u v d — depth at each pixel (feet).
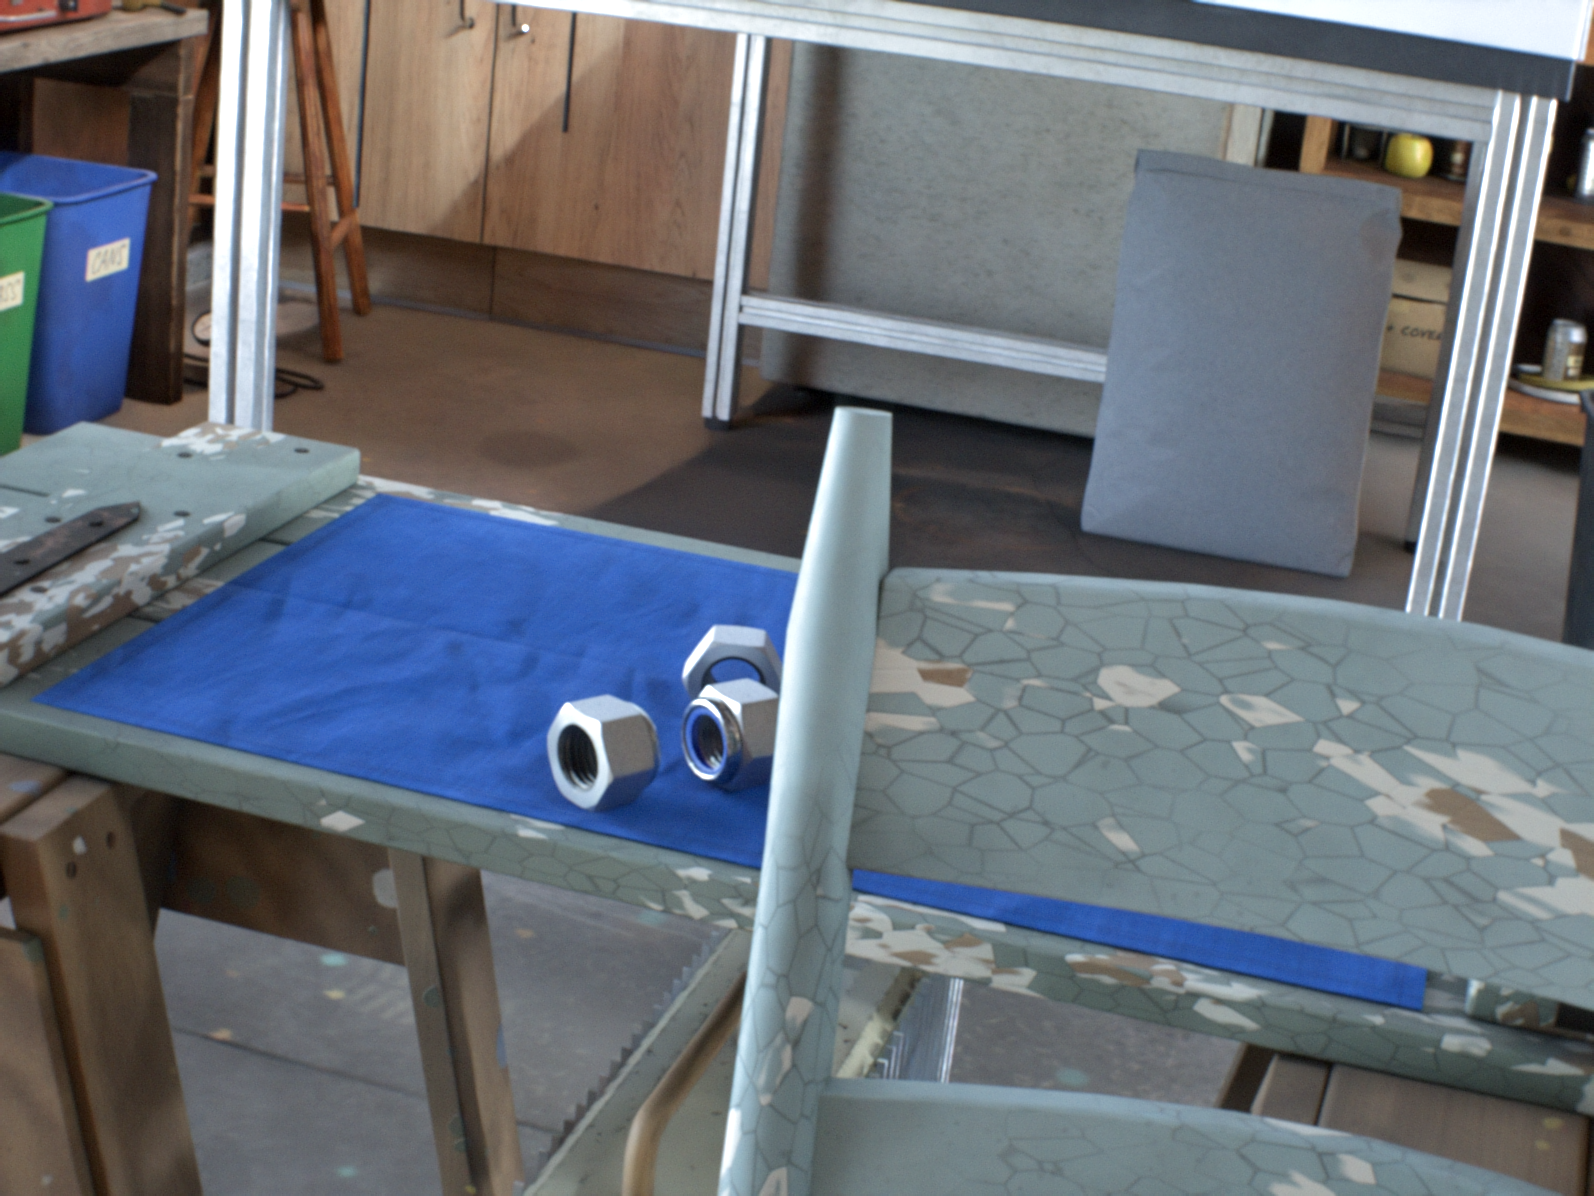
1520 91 6.188
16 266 10.845
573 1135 3.265
